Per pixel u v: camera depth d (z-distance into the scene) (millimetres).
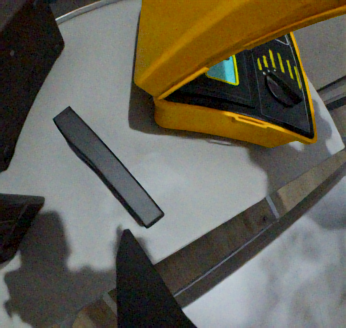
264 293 249
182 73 92
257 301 250
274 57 122
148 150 204
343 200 231
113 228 218
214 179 213
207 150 207
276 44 118
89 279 226
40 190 205
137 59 110
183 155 207
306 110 135
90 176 206
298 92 128
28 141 193
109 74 182
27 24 92
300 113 136
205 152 207
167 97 132
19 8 71
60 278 224
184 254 1112
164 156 206
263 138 180
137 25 165
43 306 230
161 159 207
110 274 227
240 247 986
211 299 245
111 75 183
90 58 175
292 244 239
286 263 243
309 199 255
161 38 82
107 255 223
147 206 170
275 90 128
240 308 250
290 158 211
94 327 1163
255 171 213
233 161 210
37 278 223
